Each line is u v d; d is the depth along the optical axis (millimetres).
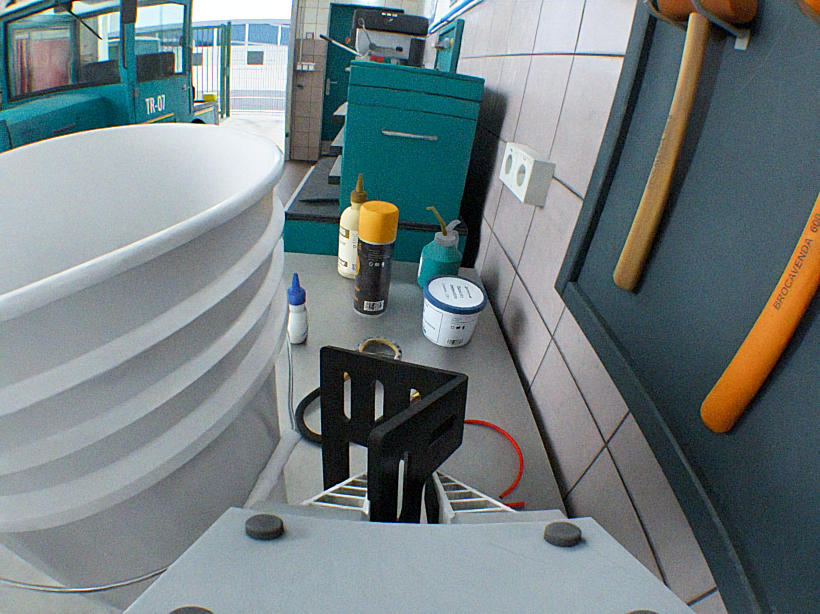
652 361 327
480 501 99
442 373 144
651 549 298
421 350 656
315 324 674
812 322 167
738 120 221
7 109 1534
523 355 669
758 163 207
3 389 82
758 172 208
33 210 243
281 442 264
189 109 3103
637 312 355
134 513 147
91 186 274
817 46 132
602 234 424
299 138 4746
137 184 291
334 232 931
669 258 312
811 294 157
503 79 840
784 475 172
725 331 243
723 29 214
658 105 315
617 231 394
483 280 936
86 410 109
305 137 4745
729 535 197
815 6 103
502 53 846
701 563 235
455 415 135
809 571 130
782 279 174
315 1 3752
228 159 267
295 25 3845
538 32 631
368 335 670
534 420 556
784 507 165
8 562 239
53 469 106
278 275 212
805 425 164
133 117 2247
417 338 682
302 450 463
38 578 244
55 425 101
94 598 183
